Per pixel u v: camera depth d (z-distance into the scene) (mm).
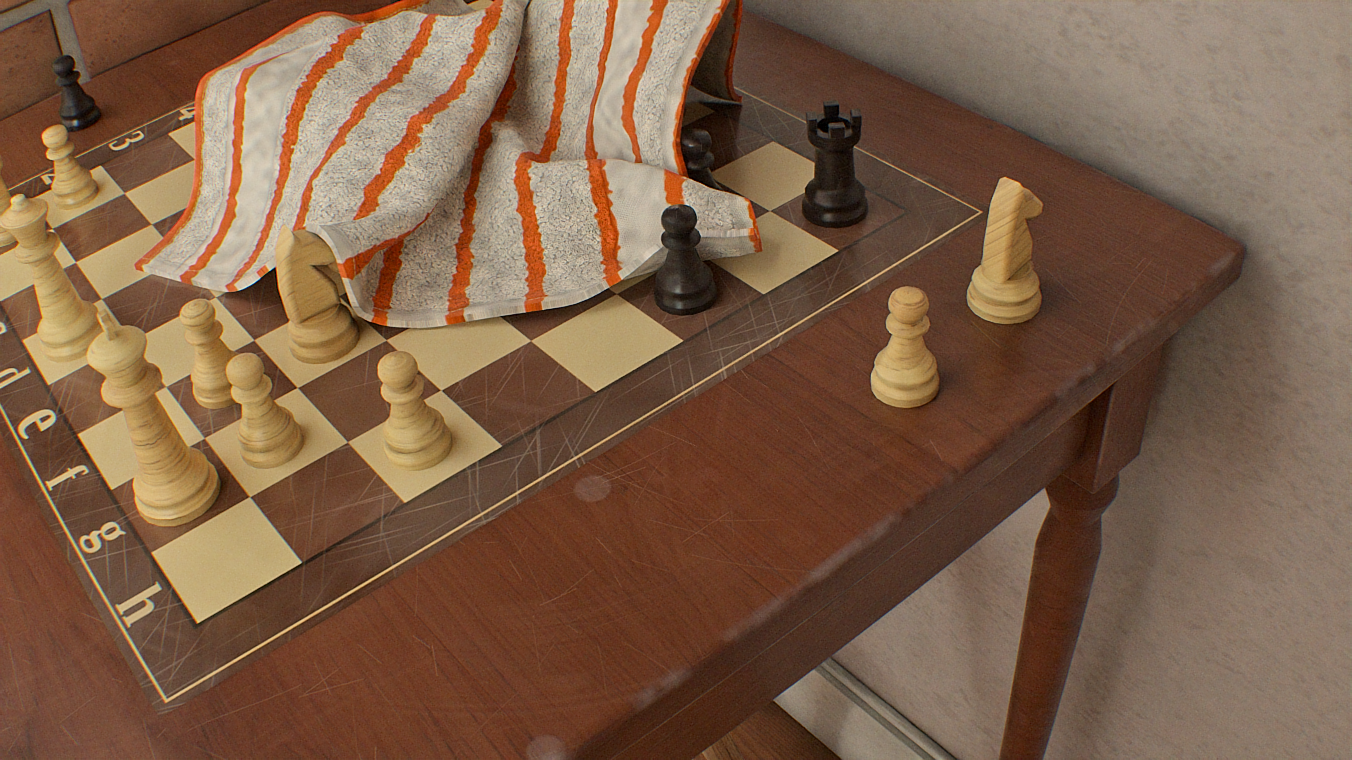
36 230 541
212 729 414
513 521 480
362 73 640
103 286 620
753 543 463
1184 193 615
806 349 541
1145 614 782
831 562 454
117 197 686
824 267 582
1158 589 762
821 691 1163
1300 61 525
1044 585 718
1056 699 789
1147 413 645
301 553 474
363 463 509
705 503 479
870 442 497
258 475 508
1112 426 621
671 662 425
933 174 634
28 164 729
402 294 581
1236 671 734
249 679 430
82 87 803
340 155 592
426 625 445
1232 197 592
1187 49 573
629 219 591
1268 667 710
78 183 678
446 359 554
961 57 695
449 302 577
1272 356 614
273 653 438
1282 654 696
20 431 539
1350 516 614
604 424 516
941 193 621
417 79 644
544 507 484
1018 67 666
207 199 647
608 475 494
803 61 733
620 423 515
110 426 537
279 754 406
